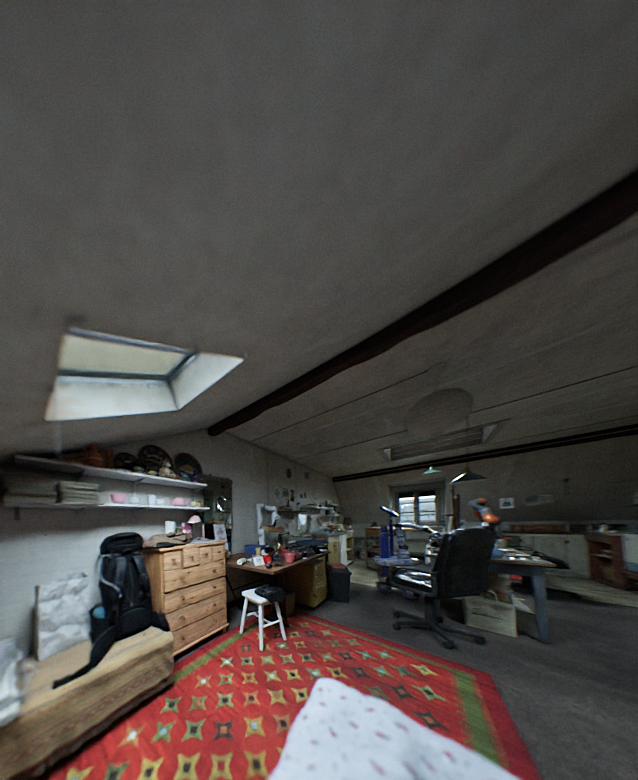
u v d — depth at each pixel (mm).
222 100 297
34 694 1047
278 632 2181
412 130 418
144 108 280
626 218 968
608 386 2368
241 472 3110
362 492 6071
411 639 2044
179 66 267
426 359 1737
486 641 2035
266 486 3601
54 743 1026
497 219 784
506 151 553
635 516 4067
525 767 1070
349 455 4128
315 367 1658
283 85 307
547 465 4061
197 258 461
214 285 541
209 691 1457
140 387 1251
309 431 2954
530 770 1061
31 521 1449
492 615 2198
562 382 2214
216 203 386
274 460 3818
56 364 621
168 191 349
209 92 288
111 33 242
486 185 618
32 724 971
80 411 1031
